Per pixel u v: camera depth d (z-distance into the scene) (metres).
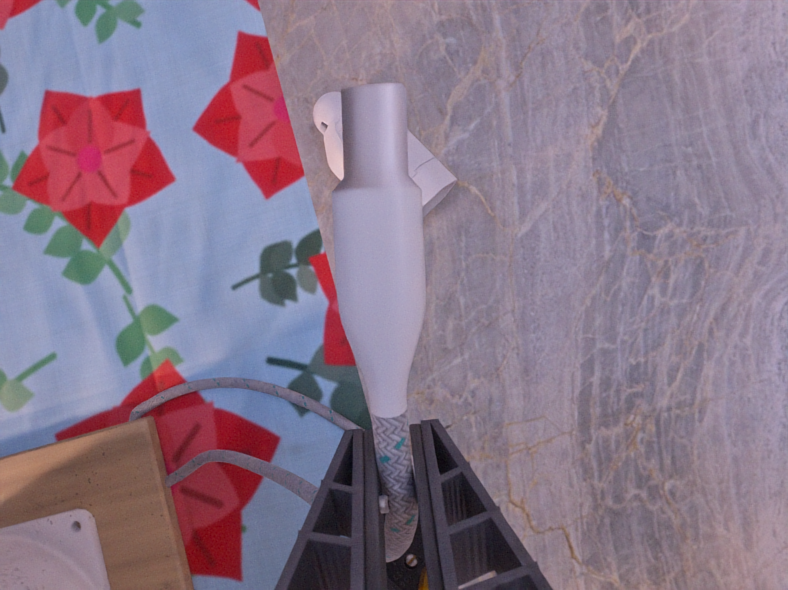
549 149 0.281
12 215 0.324
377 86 0.077
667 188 0.272
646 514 0.266
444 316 0.284
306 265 0.298
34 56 0.328
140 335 0.309
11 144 0.327
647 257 0.272
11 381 0.319
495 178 0.284
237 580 0.294
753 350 0.263
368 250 0.078
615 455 0.269
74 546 0.292
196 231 0.308
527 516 0.274
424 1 0.294
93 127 0.320
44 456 0.303
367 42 0.298
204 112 0.310
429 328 0.285
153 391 0.306
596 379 0.272
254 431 0.297
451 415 0.281
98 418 0.310
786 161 0.265
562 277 0.277
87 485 0.298
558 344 0.276
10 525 0.303
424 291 0.080
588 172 0.278
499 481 0.276
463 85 0.289
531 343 0.278
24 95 0.327
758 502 0.259
